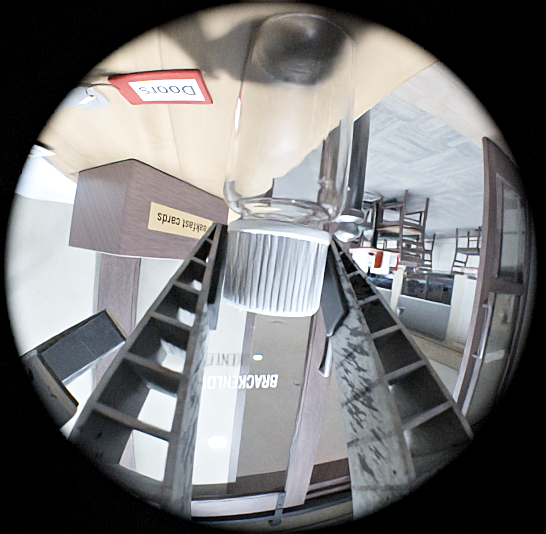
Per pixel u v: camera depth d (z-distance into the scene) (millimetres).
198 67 82
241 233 61
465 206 2780
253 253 59
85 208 217
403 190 2678
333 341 68
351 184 450
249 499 941
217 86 93
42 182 271
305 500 1098
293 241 58
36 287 718
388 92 83
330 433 2245
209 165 190
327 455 1932
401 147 1757
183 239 251
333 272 68
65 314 756
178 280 57
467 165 1781
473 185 2128
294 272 59
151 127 133
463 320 4388
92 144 160
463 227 3829
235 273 62
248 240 60
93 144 160
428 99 1164
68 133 139
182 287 54
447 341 4702
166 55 75
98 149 170
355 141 447
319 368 991
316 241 61
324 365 1000
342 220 461
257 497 954
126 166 188
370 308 64
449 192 2453
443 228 4181
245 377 913
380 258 2870
